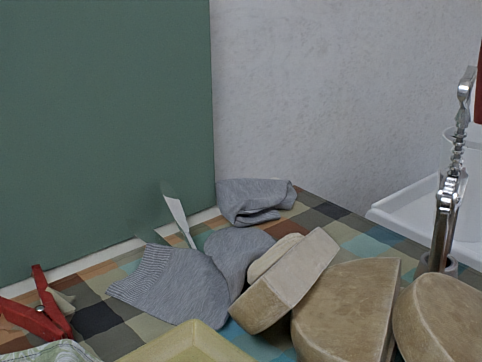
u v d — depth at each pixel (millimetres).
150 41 501
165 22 505
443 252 444
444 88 910
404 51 800
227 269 463
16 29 417
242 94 623
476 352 330
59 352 385
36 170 469
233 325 443
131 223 544
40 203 482
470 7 887
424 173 957
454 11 857
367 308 370
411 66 824
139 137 529
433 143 944
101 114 494
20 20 417
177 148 563
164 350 399
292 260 398
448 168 450
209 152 593
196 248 502
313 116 714
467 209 629
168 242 558
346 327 353
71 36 450
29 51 431
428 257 487
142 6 484
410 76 831
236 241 551
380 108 806
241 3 579
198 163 588
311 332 352
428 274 392
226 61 592
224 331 437
